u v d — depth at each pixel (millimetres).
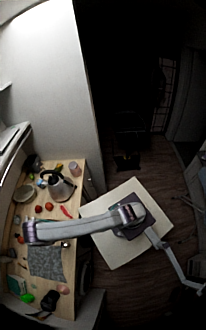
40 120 738
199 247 688
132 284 660
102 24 1628
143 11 683
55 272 401
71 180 851
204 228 783
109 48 3224
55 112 693
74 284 343
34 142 910
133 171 1892
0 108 625
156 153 2067
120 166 1867
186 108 1526
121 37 2787
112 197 745
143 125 1566
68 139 876
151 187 1632
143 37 2617
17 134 630
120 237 550
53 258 480
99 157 1030
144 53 3188
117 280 754
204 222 570
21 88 540
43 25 263
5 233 535
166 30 1364
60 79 528
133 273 794
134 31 2216
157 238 355
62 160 1068
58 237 195
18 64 414
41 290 258
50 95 600
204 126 1669
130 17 1072
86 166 1098
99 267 936
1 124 705
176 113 1708
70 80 536
